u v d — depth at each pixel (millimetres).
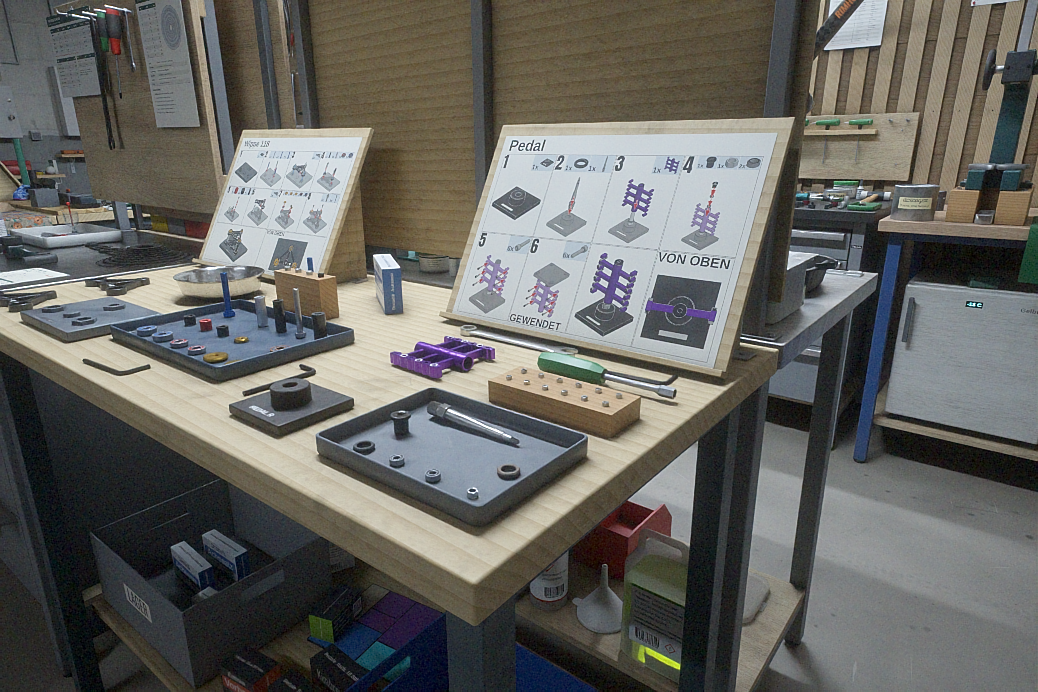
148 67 1575
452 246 1274
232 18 1519
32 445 1244
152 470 1601
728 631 1076
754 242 768
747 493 995
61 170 5276
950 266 2542
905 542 1972
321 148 1311
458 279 1018
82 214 2887
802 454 2515
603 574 1397
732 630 1071
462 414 631
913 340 2286
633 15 940
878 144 2695
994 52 2000
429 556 444
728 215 794
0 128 4834
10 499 1409
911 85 2612
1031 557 1905
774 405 2973
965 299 2164
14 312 1084
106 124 1757
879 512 2128
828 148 2811
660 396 714
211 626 1187
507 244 979
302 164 1336
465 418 625
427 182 1274
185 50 1456
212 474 1727
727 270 777
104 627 1412
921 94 2614
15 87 4963
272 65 1460
